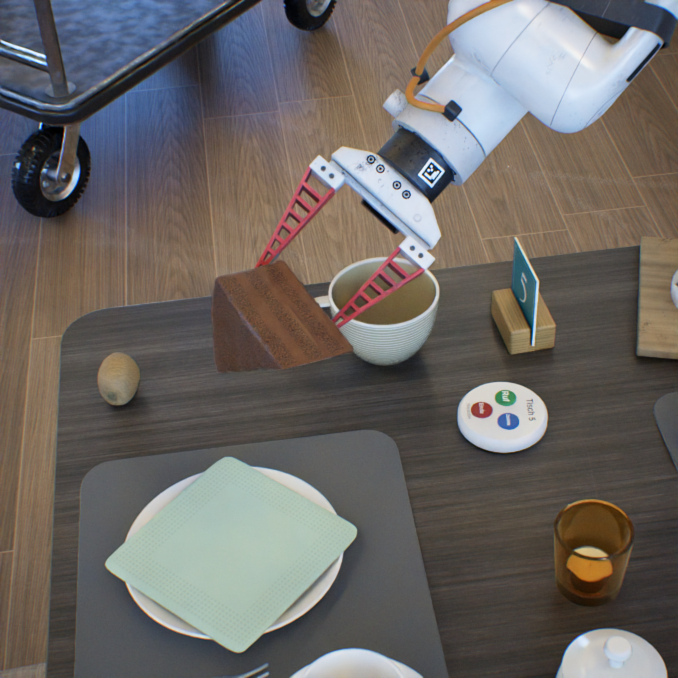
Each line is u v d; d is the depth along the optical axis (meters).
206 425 1.279
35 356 2.510
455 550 1.147
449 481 1.209
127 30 2.876
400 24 3.451
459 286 1.424
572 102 0.944
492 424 1.238
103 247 2.765
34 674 1.407
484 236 2.734
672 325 1.335
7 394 2.432
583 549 1.112
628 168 2.899
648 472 1.206
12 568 2.118
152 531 1.147
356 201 2.850
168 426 1.280
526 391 1.270
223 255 2.725
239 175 2.947
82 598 1.121
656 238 1.446
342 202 2.850
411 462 1.229
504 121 1.029
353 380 1.318
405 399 1.294
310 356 0.959
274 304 0.989
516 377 1.311
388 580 1.120
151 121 3.139
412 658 1.060
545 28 0.941
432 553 1.146
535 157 2.948
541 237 2.722
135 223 2.825
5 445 2.331
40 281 2.686
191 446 1.258
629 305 1.387
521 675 1.047
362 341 1.278
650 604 1.094
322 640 1.077
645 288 1.382
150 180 2.948
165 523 1.153
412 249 1.029
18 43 2.853
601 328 1.361
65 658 1.080
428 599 1.103
